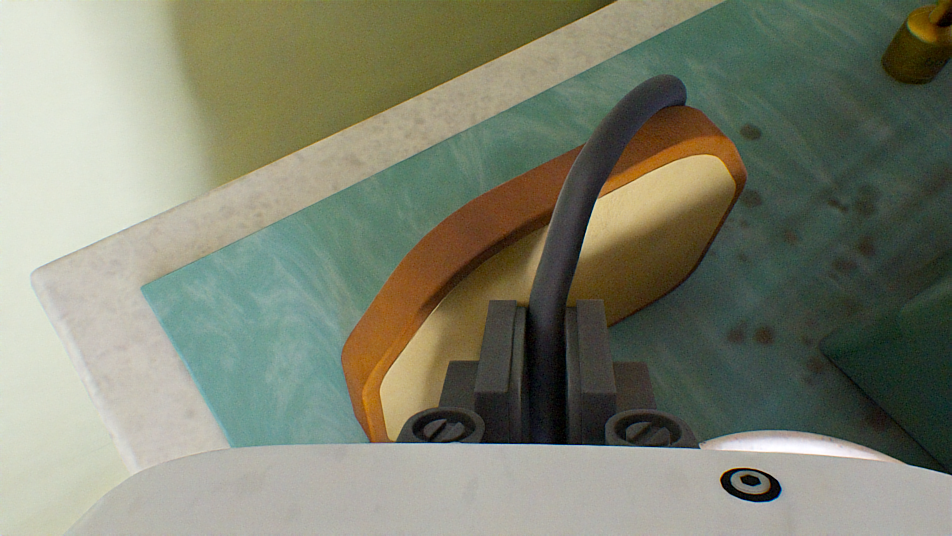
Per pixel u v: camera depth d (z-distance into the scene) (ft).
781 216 0.994
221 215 0.970
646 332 0.911
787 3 1.168
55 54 1.716
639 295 0.879
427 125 1.050
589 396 0.458
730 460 0.325
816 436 0.615
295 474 0.329
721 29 1.139
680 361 0.896
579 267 0.739
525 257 0.666
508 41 2.489
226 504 0.315
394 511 0.303
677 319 0.921
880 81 1.104
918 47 1.064
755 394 0.882
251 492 0.320
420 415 0.460
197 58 1.908
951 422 0.803
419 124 1.050
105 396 0.859
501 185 0.643
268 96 2.108
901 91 1.097
